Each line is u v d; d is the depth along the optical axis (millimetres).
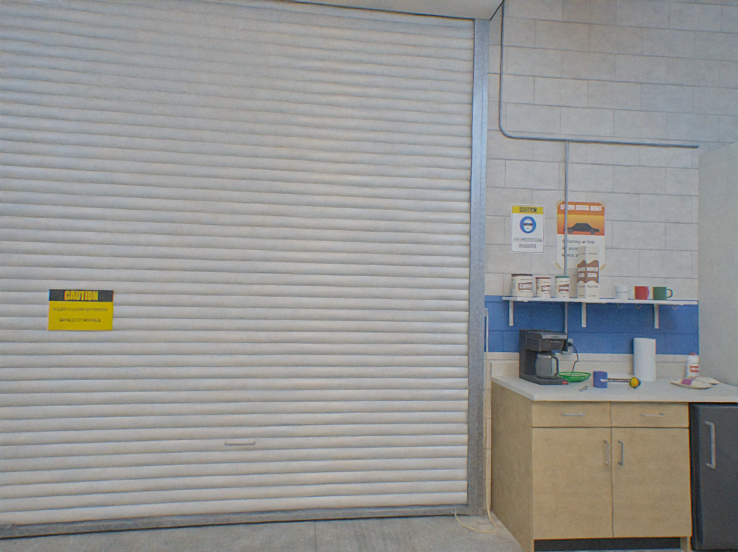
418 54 3227
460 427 3176
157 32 3019
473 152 3220
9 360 2844
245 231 3038
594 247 3188
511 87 3360
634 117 3470
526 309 3321
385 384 3119
